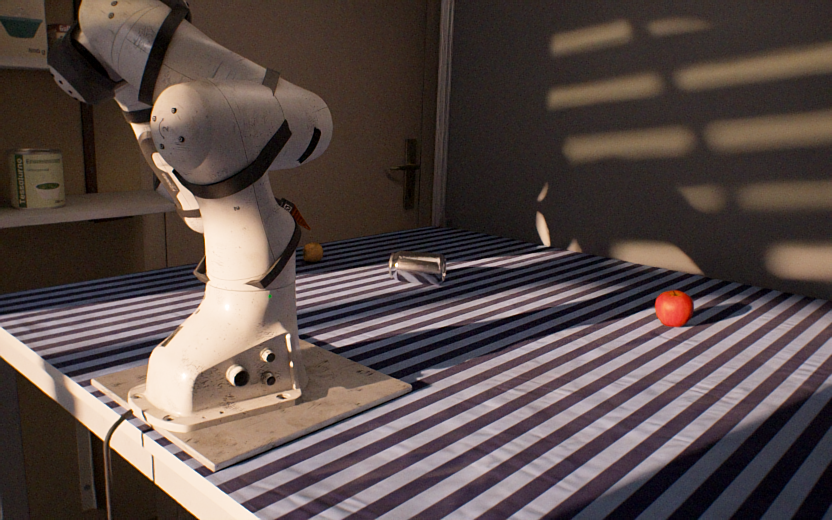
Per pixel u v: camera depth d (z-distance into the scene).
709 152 1.572
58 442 1.707
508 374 0.986
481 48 1.964
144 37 0.827
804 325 1.269
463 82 2.024
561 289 1.455
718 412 0.888
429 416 0.845
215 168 0.747
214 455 0.717
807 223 1.454
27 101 1.524
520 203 1.943
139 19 0.838
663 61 1.616
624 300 1.390
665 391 0.948
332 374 0.939
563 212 1.852
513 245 1.890
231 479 0.690
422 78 2.428
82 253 1.670
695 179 1.601
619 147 1.719
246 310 0.822
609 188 1.752
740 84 1.508
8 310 1.181
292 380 0.859
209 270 0.838
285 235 0.835
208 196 0.777
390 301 1.321
